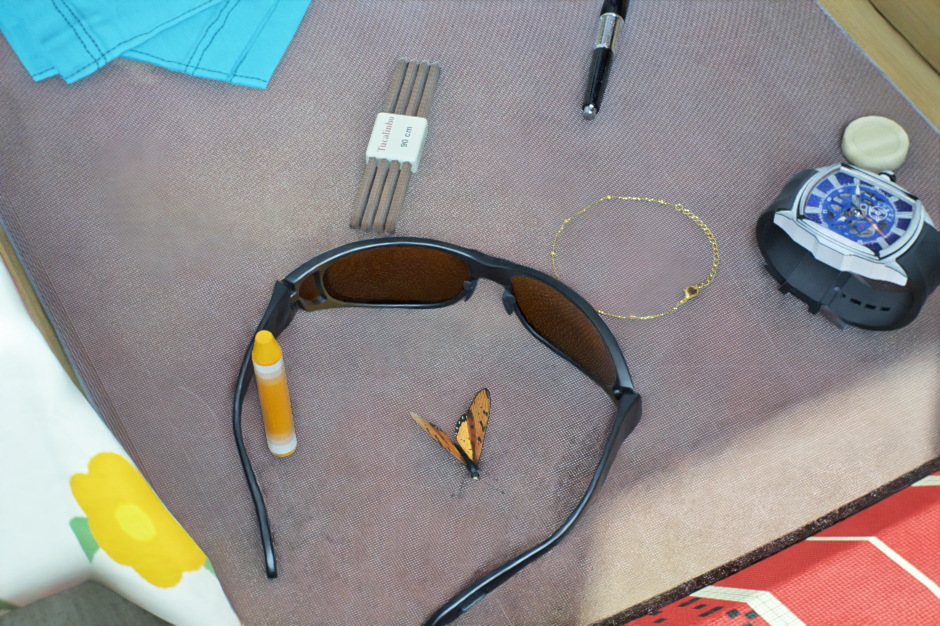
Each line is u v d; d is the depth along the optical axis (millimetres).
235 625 476
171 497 708
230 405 733
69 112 830
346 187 801
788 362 741
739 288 764
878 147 798
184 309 762
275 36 853
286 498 707
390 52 849
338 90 835
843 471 710
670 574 684
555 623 673
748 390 733
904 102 825
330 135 819
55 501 437
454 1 869
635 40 851
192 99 834
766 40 850
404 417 728
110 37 846
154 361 747
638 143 813
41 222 792
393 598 680
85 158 813
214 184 803
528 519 699
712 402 730
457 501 705
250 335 754
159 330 756
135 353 749
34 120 828
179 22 854
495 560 689
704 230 781
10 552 442
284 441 709
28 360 400
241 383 705
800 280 754
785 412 726
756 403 729
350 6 868
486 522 699
